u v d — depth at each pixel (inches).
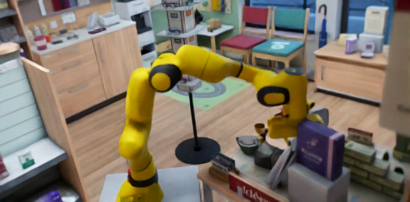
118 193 62.27
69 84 143.94
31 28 146.59
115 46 154.55
